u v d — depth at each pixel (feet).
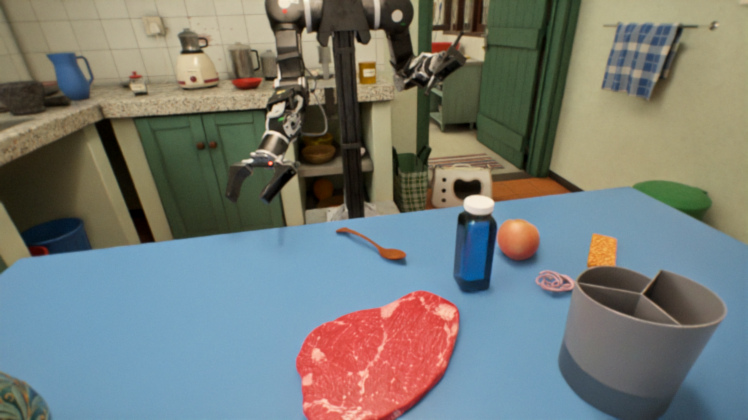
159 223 6.436
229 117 5.795
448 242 2.544
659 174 6.313
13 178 5.276
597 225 2.684
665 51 5.618
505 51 9.989
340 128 3.850
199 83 6.066
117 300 2.109
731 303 1.932
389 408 1.412
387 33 3.627
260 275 2.277
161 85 6.752
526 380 1.563
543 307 1.949
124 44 6.671
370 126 6.632
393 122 8.181
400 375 1.534
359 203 4.252
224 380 1.610
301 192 7.067
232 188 2.465
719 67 5.197
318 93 5.761
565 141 8.685
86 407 1.515
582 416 1.415
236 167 2.568
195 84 6.062
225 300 2.079
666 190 5.354
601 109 7.466
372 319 1.832
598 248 2.339
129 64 6.823
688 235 2.527
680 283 1.433
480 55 12.684
